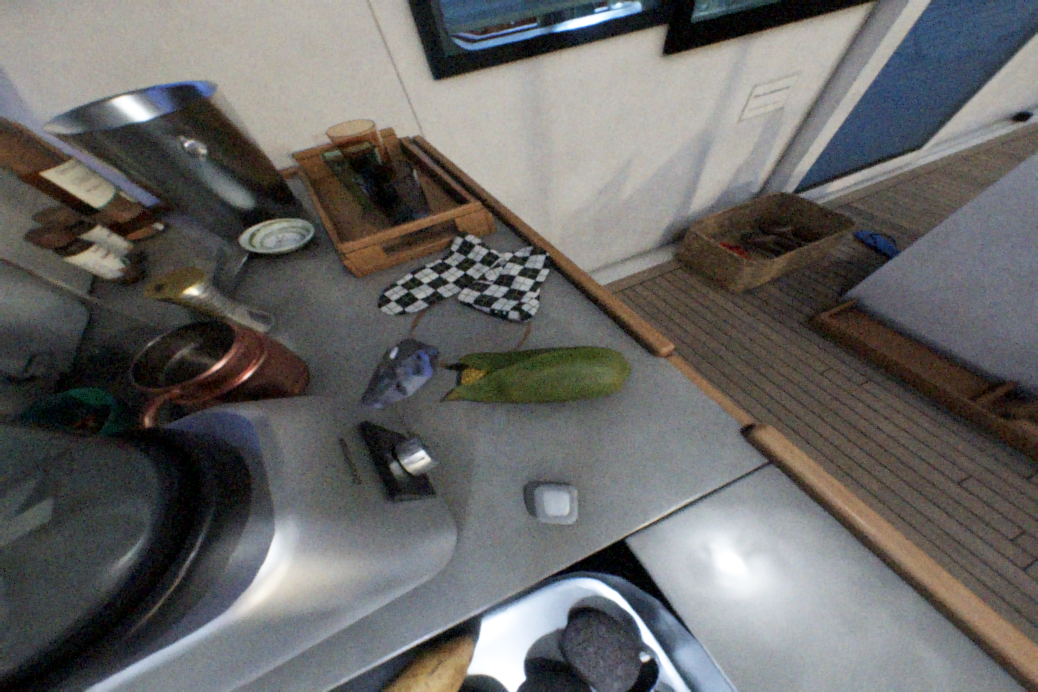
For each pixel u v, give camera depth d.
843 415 1.107
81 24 0.500
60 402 0.318
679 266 1.608
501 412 0.304
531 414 0.300
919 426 1.063
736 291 1.466
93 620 0.107
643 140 1.103
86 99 0.562
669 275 1.578
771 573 0.216
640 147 1.122
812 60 1.109
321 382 0.345
